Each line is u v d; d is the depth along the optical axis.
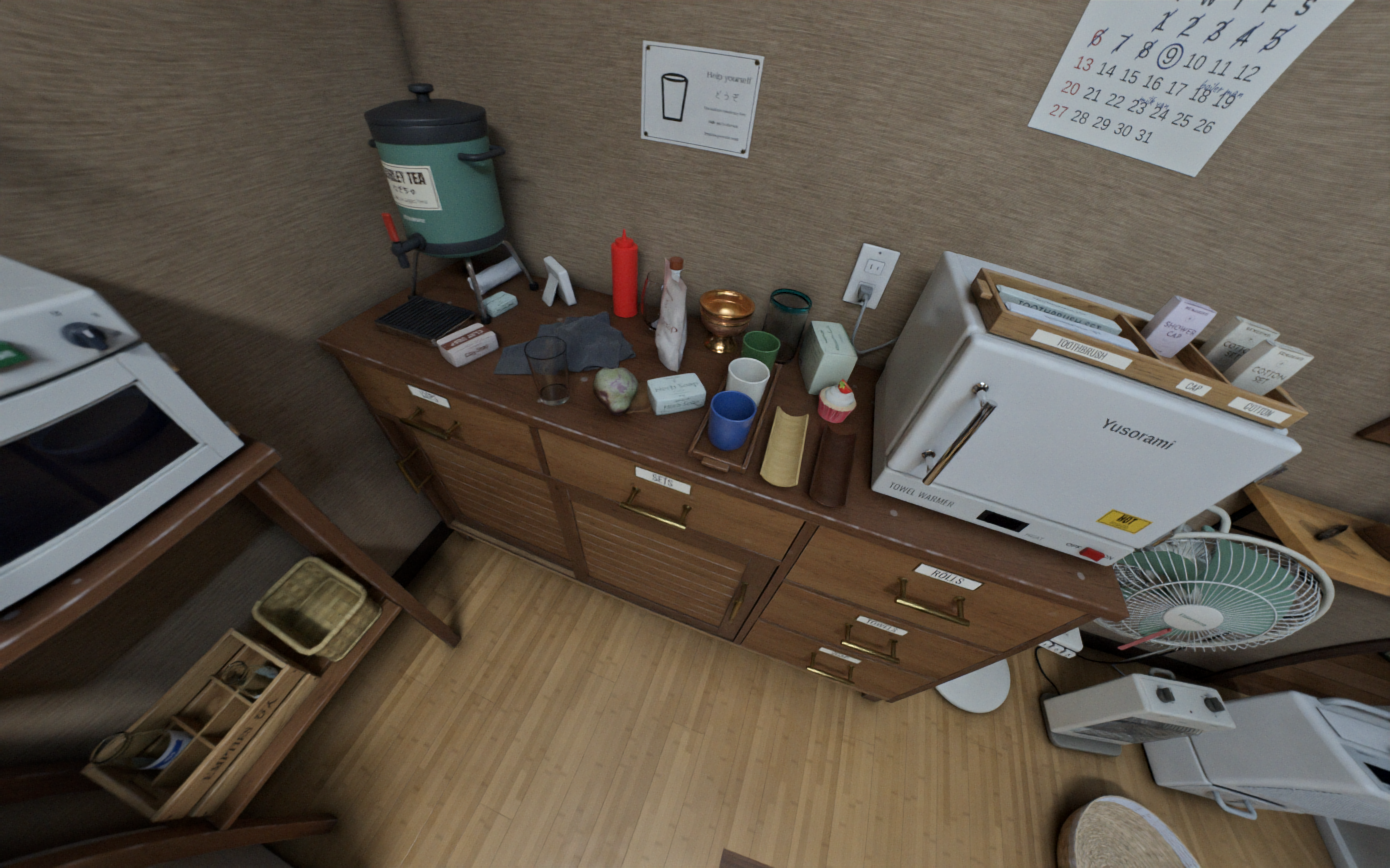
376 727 0.959
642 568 0.999
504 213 0.926
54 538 0.345
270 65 0.543
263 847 0.737
